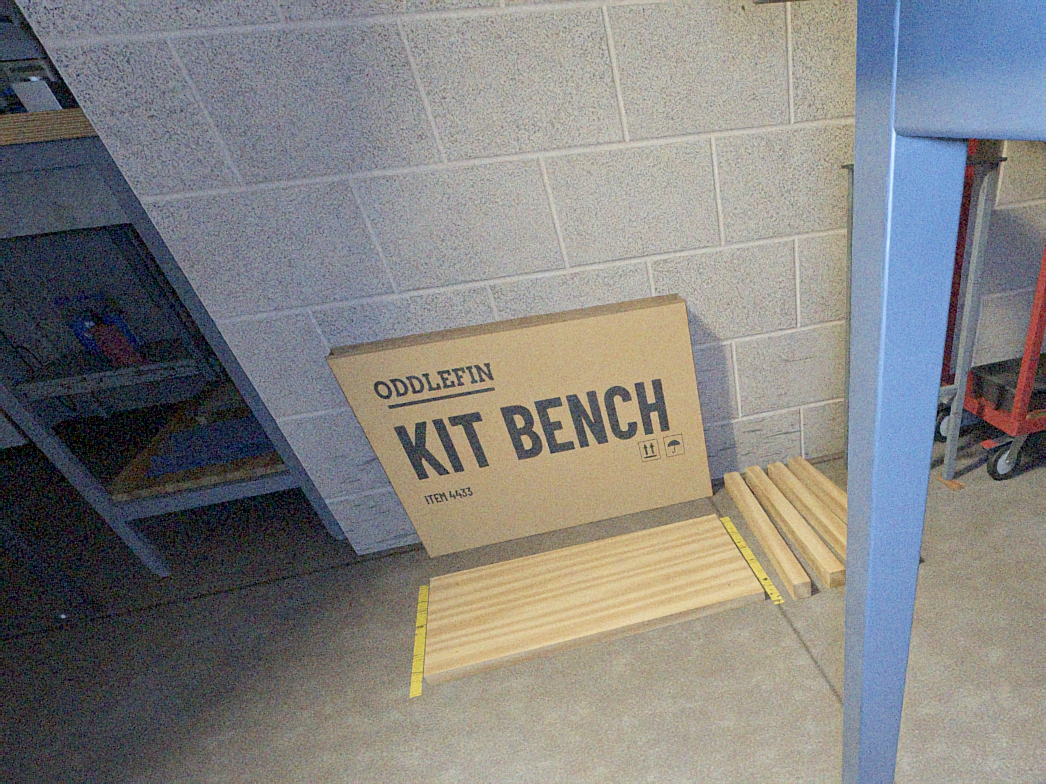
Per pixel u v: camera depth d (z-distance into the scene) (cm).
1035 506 174.2
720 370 179.7
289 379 150.1
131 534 171.4
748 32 135.5
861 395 33.4
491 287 150.6
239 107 120.3
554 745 122.2
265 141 124.2
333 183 130.9
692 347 173.6
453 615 151.3
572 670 138.0
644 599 150.3
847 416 186.5
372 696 136.6
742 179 152.1
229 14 112.8
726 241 159.5
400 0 117.9
